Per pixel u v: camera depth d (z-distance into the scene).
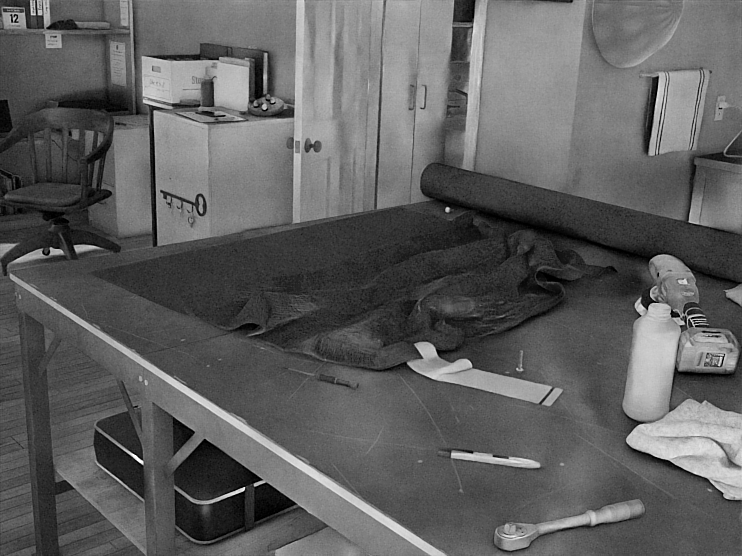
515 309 2.348
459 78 5.706
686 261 2.753
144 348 2.048
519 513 1.482
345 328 2.083
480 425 1.766
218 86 4.807
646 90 4.057
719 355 2.008
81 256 5.590
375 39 4.672
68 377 3.969
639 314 2.397
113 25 6.359
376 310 2.131
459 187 3.362
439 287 2.388
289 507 2.500
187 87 5.270
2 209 6.020
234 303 2.320
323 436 1.698
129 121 5.983
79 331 2.248
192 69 5.262
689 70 4.138
